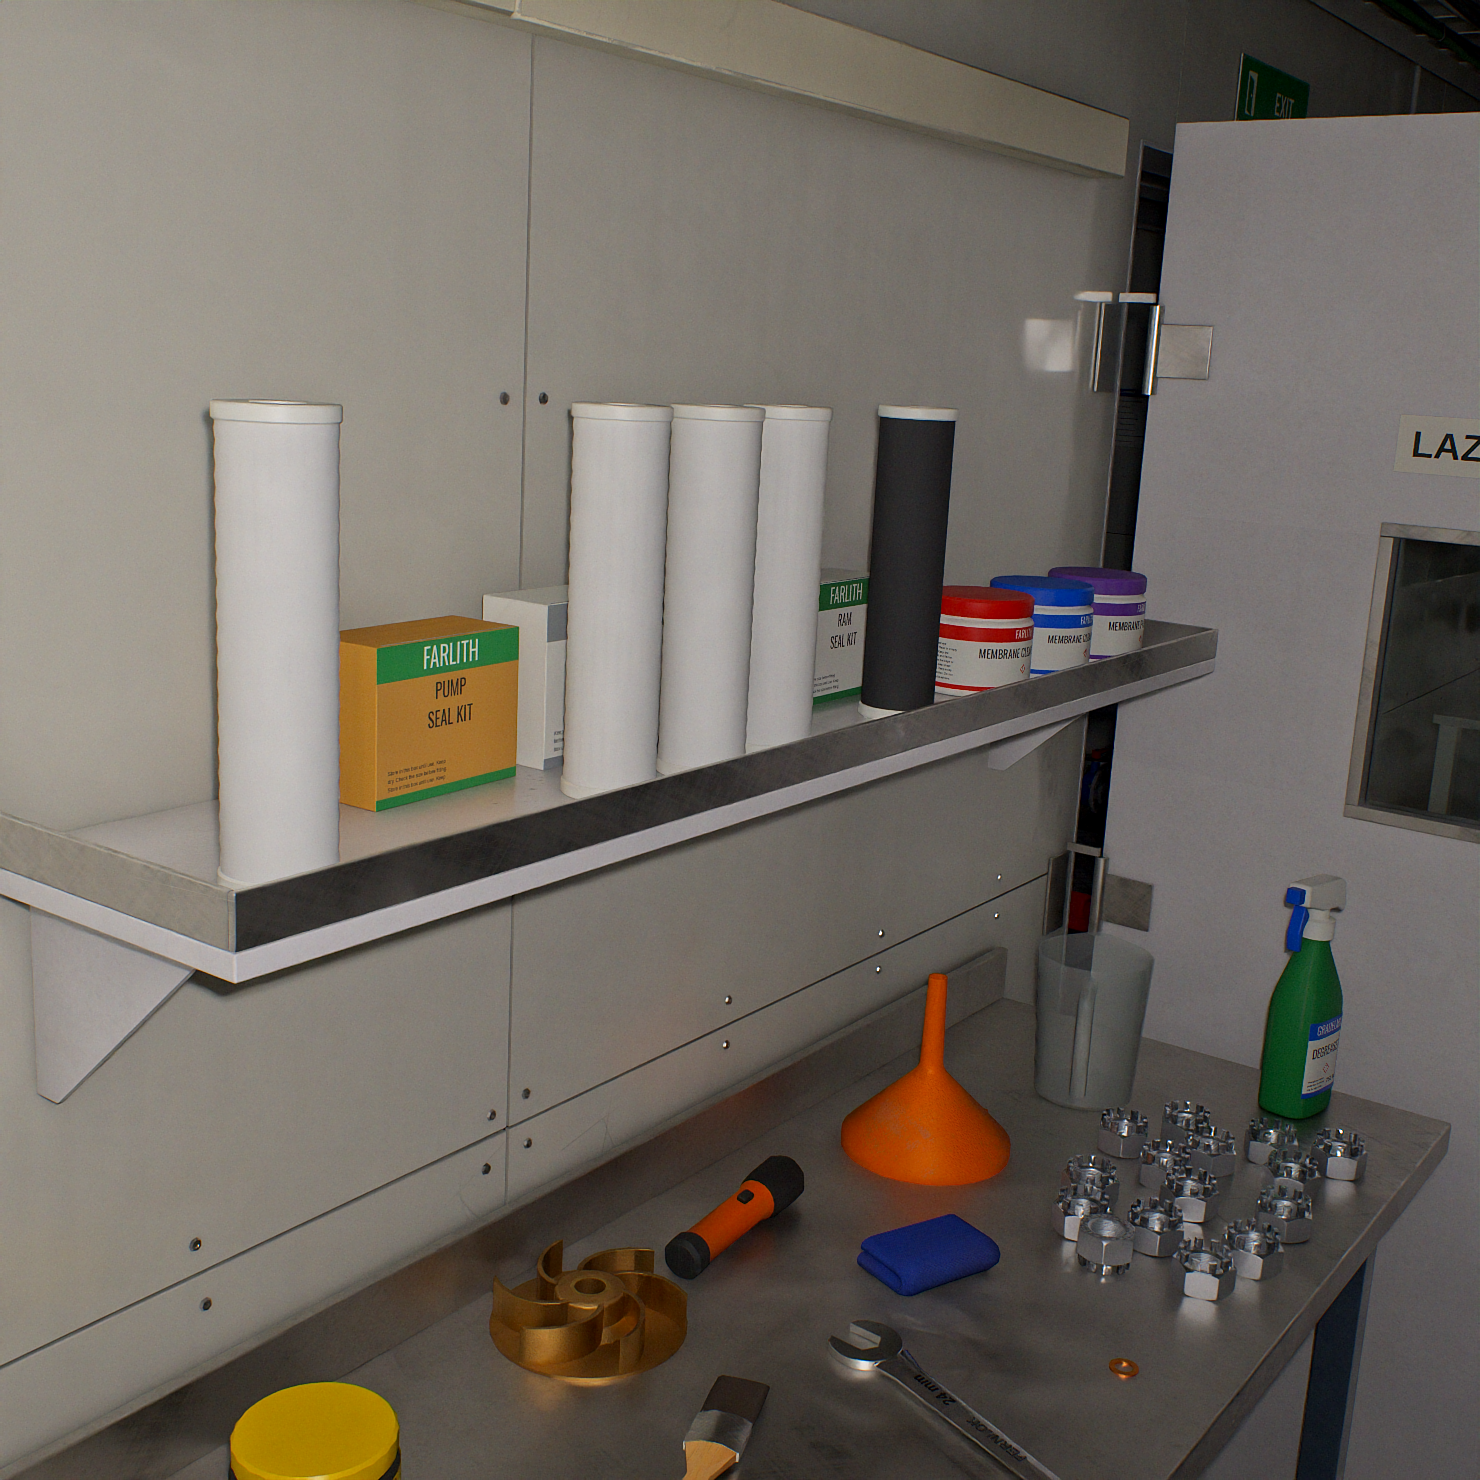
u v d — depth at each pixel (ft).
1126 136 6.304
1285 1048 5.857
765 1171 5.020
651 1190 5.100
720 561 3.875
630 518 3.618
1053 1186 5.322
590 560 3.644
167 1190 3.712
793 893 5.580
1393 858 6.482
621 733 3.717
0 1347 3.438
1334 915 6.651
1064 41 6.090
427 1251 4.362
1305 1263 4.939
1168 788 6.996
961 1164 5.308
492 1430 3.992
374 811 3.579
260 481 2.835
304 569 2.890
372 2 3.622
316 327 3.646
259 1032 3.847
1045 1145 5.599
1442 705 12.228
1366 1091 6.673
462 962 4.352
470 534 4.119
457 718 3.736
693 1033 5.248
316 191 3.587
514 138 4.018
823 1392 4.205
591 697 3.703
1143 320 21.452
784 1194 5.000
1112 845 7.186
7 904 3.285
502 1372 4.218
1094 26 6.253
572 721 3.743
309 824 2.991
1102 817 22.490
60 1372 3.567
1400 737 11.437
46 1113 3.433
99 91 3.157
